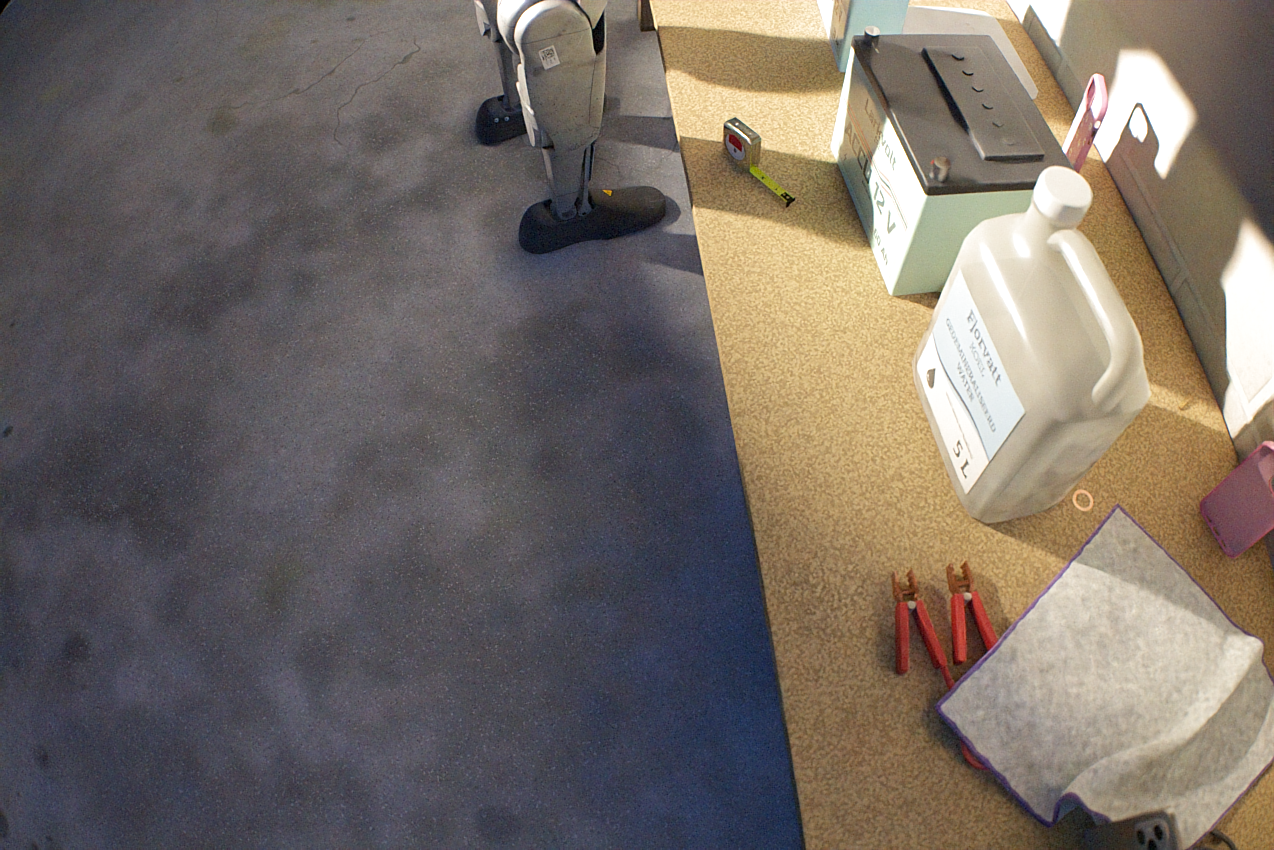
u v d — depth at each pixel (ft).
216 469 3.453
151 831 2.745
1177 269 3.213
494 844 2.808
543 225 3.846
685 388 3.642
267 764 2.905
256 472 3.449
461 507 3.389
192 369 3.682
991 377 2.445
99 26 5.115
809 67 3.833
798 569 2.729
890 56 3.021
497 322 3.790
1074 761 2.393
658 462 3.485
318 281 3.901
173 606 3.172
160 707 2.979
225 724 2.965
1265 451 2.437
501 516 3.374
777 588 2.700
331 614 3.180
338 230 4.044
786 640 2.624
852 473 2.883
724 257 3.294
